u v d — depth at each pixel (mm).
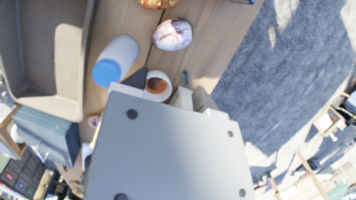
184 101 274
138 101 86
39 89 272
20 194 1326
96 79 166
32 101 246
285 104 1701
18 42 192
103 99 319
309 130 2381
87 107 328
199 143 88
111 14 210
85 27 171
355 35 1055
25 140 273
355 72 1473
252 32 1070
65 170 513
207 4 216
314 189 2130
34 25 186
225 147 95
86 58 230
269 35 1091
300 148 2917
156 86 280
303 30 1066
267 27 1045
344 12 891
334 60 1313
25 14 169
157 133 79
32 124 239
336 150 4848
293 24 1014
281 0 886
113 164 58
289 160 3380
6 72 184
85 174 414
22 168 1451
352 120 1748
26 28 185
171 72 294
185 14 225
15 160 1299
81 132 386
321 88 1604
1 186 1058
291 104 1719
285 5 909
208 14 228
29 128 245
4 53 167
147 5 191
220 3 216
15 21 165
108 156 59
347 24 977
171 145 78
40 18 182
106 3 197
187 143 84
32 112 257
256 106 1664
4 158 1152
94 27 219
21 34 188
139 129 75
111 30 228
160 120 85
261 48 1169
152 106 89
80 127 372
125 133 70
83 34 176
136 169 61
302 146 2900
